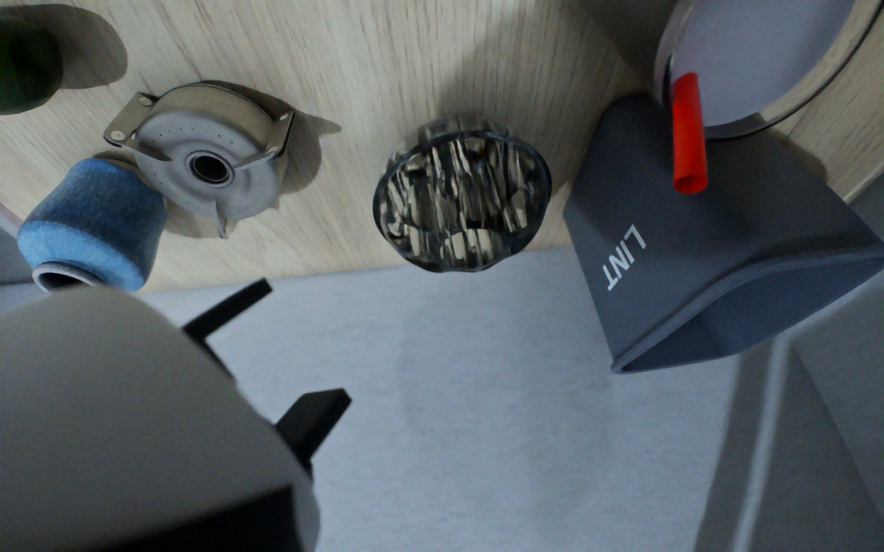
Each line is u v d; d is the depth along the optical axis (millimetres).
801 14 77
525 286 311
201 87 160
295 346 291
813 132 206
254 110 173
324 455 239
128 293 52
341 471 232
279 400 264
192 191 189
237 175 187
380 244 299
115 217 176
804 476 199
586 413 244
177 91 158
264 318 309
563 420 242
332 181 235
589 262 236
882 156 162
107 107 169
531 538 202
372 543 206
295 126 197
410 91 187
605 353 269
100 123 176
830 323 221
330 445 243
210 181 189
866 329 193
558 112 205
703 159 80
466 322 294
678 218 147
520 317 293
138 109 162
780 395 235
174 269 300
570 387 256
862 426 193
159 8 135
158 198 212
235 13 144
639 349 177
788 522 185
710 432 227
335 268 323
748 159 152
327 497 223
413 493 222
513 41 168
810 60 89
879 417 181
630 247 185
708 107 105
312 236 282
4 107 116
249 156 172
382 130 206
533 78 186
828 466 200
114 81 158
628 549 192
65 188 168
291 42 158
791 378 241
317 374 275
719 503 200
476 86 188
